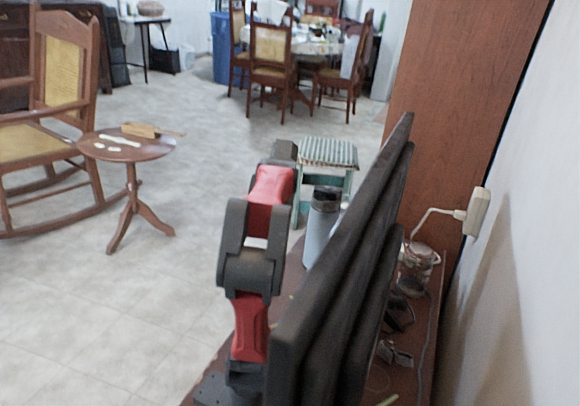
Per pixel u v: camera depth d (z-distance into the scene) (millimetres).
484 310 854
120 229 2401
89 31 2343
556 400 432
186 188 3123
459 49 1221
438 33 1224
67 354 1811
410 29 1245
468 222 1185
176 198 2982
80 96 2478
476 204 1159
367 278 658
